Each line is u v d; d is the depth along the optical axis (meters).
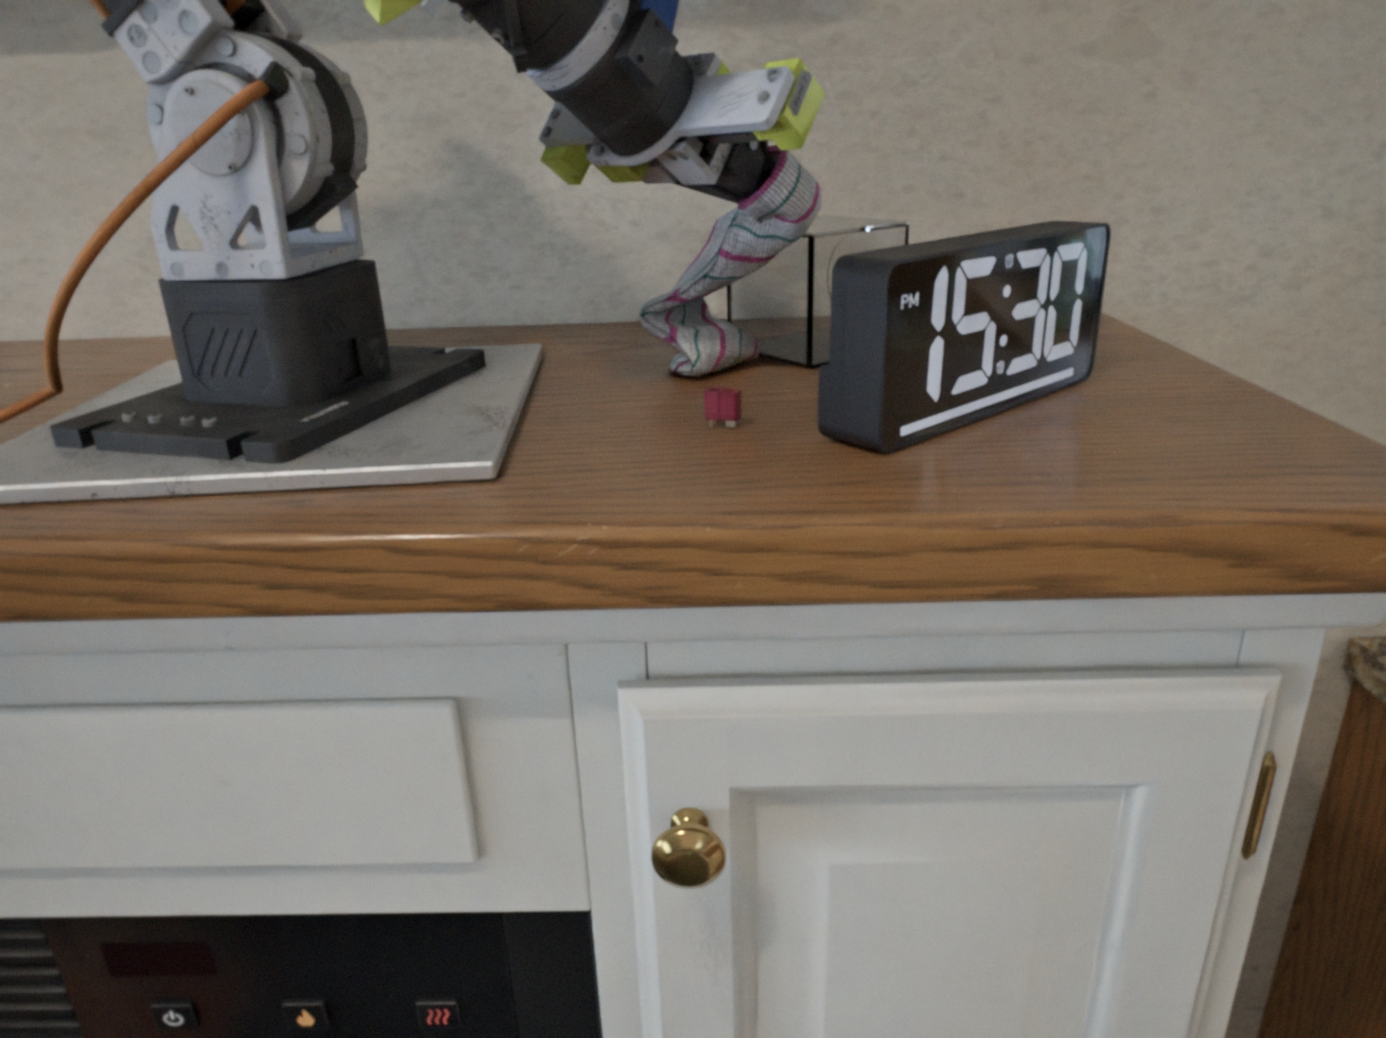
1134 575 0.346
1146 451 0.400
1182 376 0.509
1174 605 0.373
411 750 0.423
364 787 0.431
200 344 0.449
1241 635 0.400
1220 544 0.341
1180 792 0.407
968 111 0.655
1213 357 0.717
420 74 0.653
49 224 0.696
